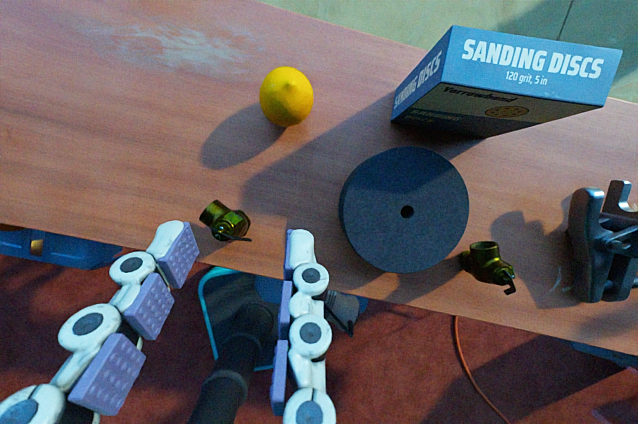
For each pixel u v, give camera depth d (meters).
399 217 0.305
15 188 0.333
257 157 0.338
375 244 0.309
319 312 0.104
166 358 1.526
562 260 0.375
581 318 0.390
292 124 0.294
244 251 0.356
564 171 0.355
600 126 0.348
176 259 0.116
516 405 1.661
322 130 0.336
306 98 0.270
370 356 1.573
